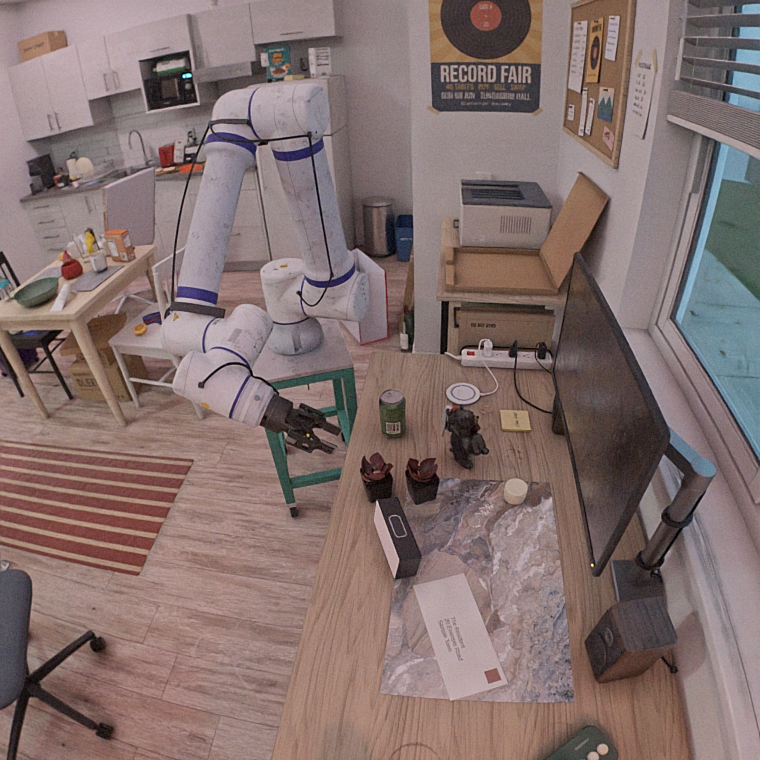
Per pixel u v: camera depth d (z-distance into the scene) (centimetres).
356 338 299.8
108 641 148.2
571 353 93.5
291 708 71.9
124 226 288.6
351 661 78.8
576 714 67.8
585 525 76.2
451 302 236.2
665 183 101.2
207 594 165.8
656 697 67.8
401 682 75.2
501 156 197.3
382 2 296.9
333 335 169.8
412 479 105.5
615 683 71.1
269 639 151.9
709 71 80.5
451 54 172.6
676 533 75.4
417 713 70.7
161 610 159.7
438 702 72.0
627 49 99.9
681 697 68.9
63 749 114.9
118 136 379.0
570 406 92.7
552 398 133.8
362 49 321.1
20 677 94.3
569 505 103.8
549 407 130.8
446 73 177.8
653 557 78.3
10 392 274.0
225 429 239.0
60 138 381.8
